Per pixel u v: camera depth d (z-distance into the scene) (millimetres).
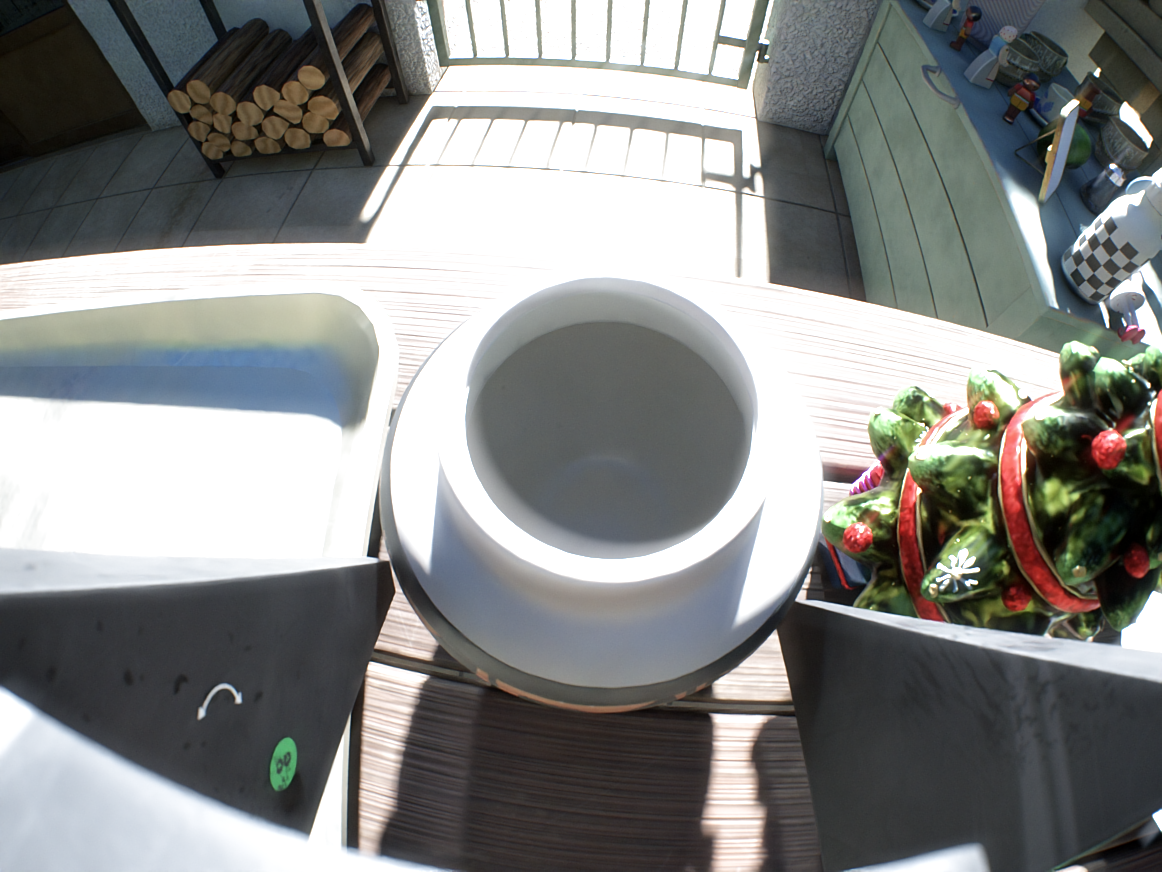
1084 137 478
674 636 79
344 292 161
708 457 143
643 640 78
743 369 77
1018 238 494
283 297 162
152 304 163
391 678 140
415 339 180
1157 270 488
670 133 1252
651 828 125
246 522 154
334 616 80
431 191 1172
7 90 1085
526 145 1228
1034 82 495
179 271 195
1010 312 534
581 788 130
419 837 123
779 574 84
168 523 153
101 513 153
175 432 165
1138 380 59
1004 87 625
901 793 54
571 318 92
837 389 174
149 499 156
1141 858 100
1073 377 74
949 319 692
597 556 149
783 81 1145
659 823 126
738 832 124
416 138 1249
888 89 854
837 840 65
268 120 1032
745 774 131
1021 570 78
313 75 919
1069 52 762
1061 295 451
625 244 1108
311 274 191
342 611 83
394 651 144
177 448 163
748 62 1151
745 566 81
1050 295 450
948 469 92
